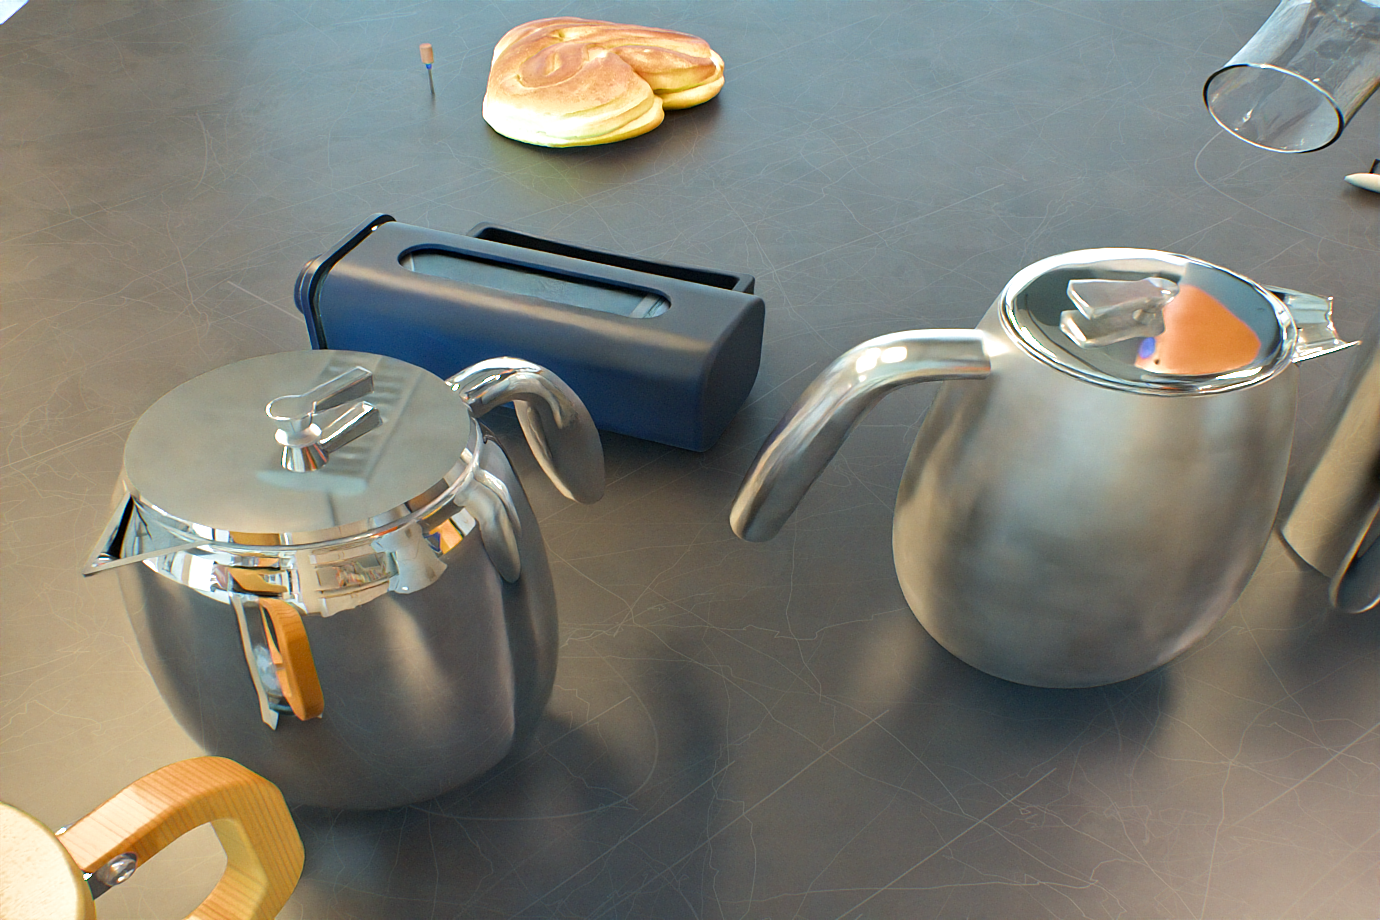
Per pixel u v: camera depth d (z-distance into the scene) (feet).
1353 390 1.977
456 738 1.606
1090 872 1.767
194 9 3.543
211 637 1.446
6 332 2.555
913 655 2.026
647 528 2.208
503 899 1.730
